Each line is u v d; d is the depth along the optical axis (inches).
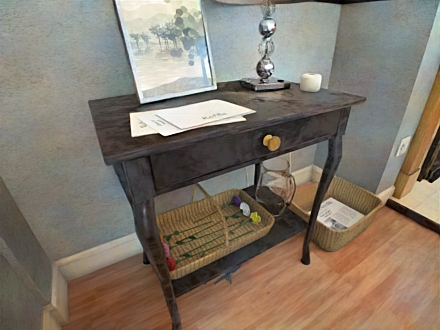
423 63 30.97
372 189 42.24
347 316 27.81
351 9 36.67
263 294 31.01
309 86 23.92
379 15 33.39
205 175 17.34
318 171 51.90
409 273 32.43
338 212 43.02
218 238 29.58
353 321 27.22
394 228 40.54
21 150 24.02
